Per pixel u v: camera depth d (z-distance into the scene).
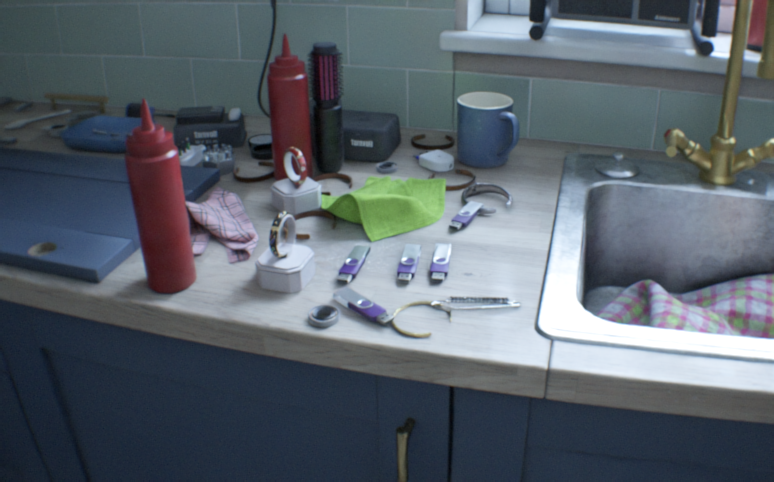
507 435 0.709
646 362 0.648
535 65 1.140
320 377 0.731
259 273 0.752
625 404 0.640
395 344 0.674
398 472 0.711
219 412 0.805
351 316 0.715
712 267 1.035
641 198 1.023
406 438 0.691
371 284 0.771
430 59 1.165
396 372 0.682
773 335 0.902
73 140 1.107
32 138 1.182
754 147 1.008
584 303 1.042
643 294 0.986
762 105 1.071
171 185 0.701
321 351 0.692
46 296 0.758
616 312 0.960
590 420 0.679
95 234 0.824
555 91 1.141
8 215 0.870
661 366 0.642
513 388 0.659
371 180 0.984
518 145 1.154
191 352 0.761
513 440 0.710
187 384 0.798
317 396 0.744
